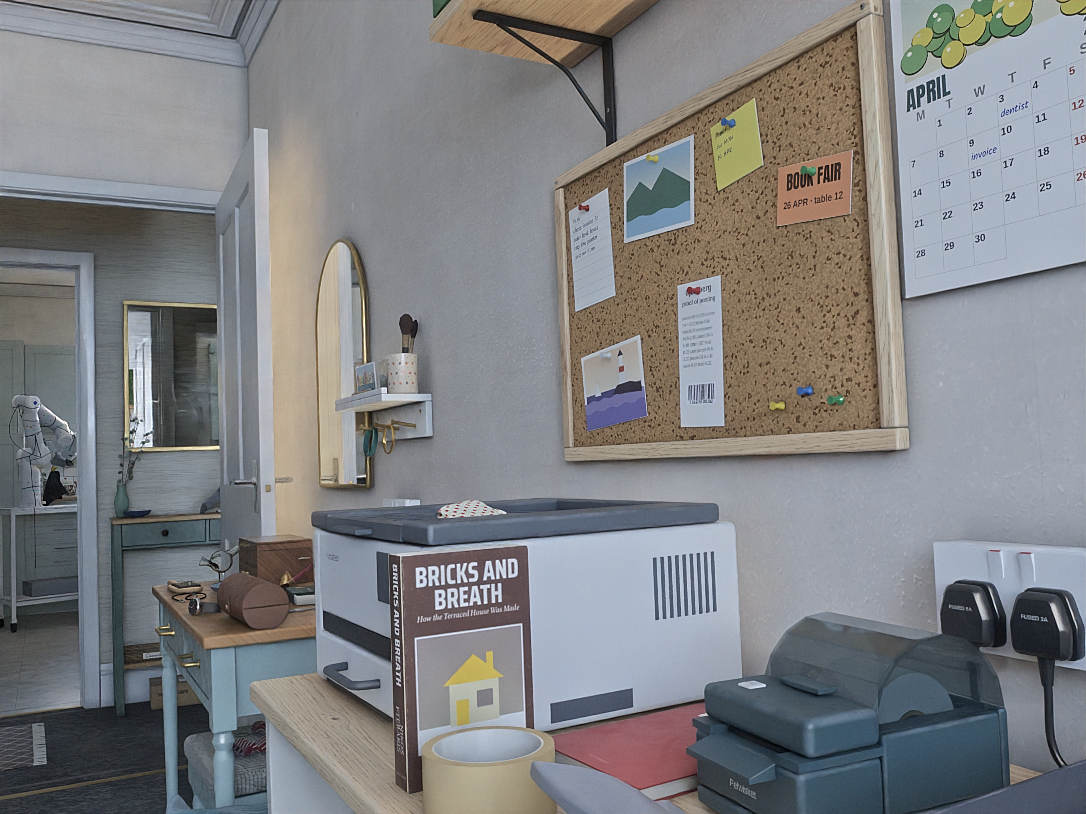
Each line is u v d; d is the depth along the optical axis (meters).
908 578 0.831
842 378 0.882
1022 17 0.721
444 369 1.790
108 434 4.299
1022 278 0.731
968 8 0.764
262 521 2.570
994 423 0.754
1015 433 0.737
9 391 7.110
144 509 4.352
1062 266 0.701
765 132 0.973
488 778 0.605
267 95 3.185
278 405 3.063
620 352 1.220
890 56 0.843
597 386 1.271
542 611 0.829
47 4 3.109
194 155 3.388
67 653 5.505
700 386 1.072
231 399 3.096
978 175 0.756
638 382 1.183
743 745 0.604
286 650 1.703
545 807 0.625
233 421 3.064
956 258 0.774
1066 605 0.657
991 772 0.607
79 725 3.888
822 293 0.904
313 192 2.647
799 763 0.548
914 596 0.825
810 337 0.919
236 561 3.039
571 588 0.846
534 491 1.466
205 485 4.489
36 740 3.669
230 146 3.452
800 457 0.949
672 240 1.119
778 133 0.956
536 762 0.533
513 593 0.749
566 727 0.854
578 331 1.318
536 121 1.450
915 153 0.811
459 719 0.719
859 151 0.861
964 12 0.767
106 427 4.297
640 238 1.177
